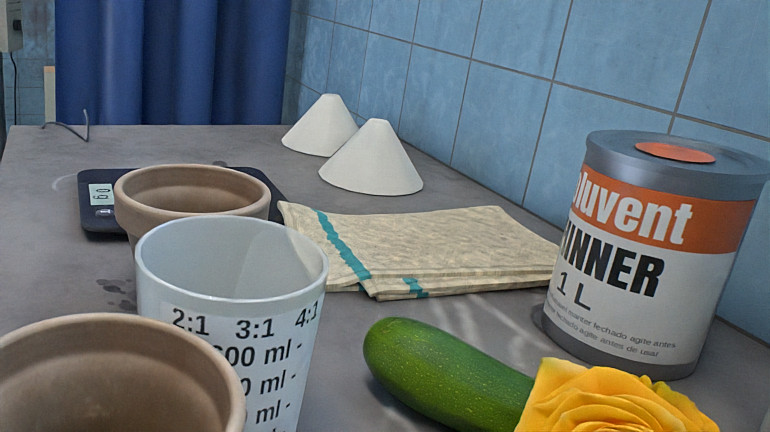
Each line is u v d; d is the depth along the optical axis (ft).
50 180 2.444
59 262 1.811
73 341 0.954
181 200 1.678
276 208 2.135
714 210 1.277
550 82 2.284
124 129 3.201
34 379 0.925
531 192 2.388
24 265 1.783
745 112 1.633
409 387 1.213
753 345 1.591
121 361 0.968
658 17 1.866
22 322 1.513
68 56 4.625
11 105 11.073
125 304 1.610
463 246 1.931
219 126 3.359
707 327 1.406
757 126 1.606
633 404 0.943
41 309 1.571
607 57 2.043
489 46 2.606
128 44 4.241
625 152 1.359
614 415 0.944
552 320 1.556
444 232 2.026
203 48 4.382
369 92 3.633
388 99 3.422
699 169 1.266
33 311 1.561
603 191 1.396
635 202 1.338
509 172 2.504
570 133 2.199
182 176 1.678
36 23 10.689
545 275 1.810
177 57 4.481
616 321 1.410
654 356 1.398
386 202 2.413
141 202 1.611
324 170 2.655
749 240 1.630
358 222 2.068
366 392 1.334
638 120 1.938
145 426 0.962
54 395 0.943
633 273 1.367
